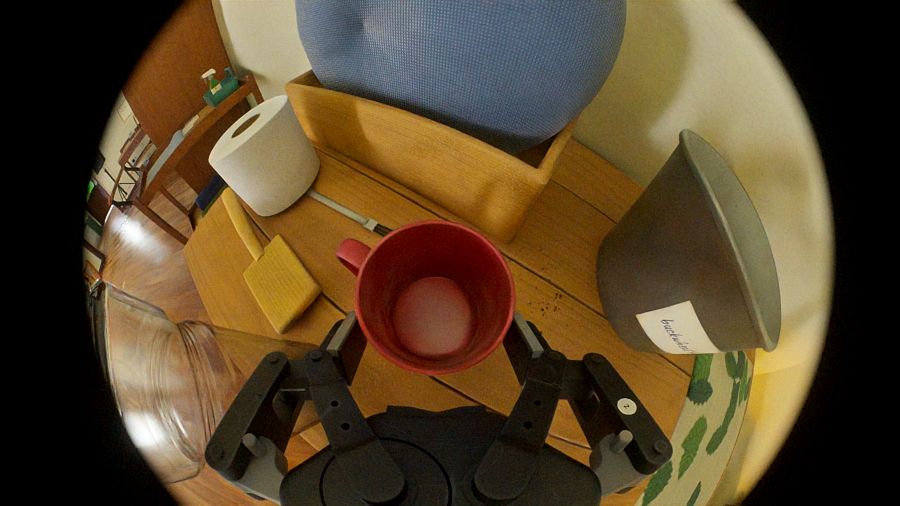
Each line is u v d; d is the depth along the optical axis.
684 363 0.193
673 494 0.096
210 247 0.193
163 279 0.768
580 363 0.084
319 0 0.088
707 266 0.086
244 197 0.177
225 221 0.210
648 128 0.244
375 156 0.229
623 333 0.191
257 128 0.135
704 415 0.153
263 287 0.165
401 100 0.171
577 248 0.243
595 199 0.279
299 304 0.165
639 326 0.164
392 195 0.246
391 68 0.142
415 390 0.172
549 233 0.247
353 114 0.185
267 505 0.387
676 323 0.120
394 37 0.113
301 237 0.215
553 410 0.053
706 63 0.096
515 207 0.181
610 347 0.200
